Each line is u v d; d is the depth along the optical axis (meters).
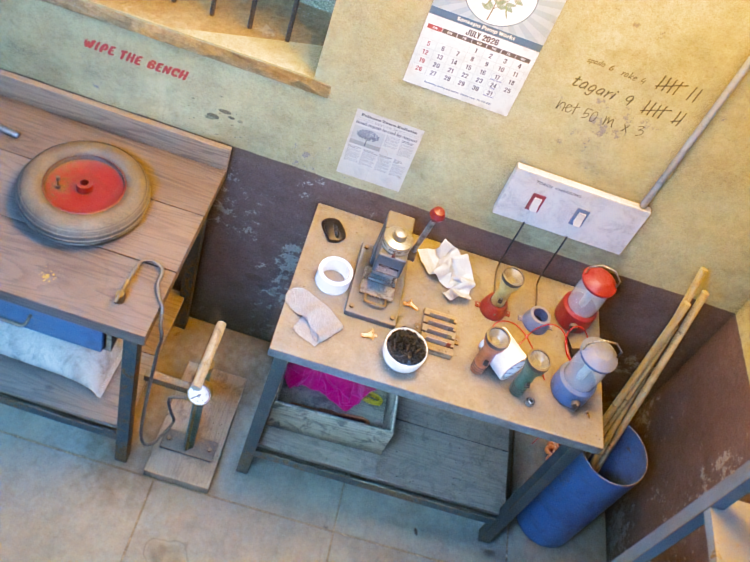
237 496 2.511
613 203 2.214
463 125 2.144
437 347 2.139
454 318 2.229
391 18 1.953
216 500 2.480
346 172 2.319
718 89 1.954
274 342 2.016
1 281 1.866
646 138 2.086
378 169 2.294
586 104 2.041
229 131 2.279
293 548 2.451
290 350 2.015
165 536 2.353
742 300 2.448
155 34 2.081
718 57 1.895
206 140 2.297
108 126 2.301
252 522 2.468
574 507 2.502
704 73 1.930
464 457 2.652
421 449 2.623
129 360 2.048
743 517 1.591
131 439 2.426
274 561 2.404
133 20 2.063
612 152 2.133
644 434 2.801
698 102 1.988
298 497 2.572
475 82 2.041
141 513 2.379
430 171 2.272
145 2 2.110
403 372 2.047
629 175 2.178
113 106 2.278
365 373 2.037
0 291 1.854
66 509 2.315
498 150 2.185
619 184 2.205
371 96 2.123
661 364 2.378
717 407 2.410
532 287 2.443
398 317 2.199
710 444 2.378
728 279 2.395
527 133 2.132
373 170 2.299
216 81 2.163
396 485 2.511
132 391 2.156
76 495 2.352
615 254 2.391
